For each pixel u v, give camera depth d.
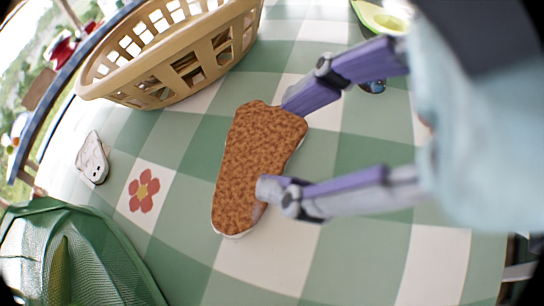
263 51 0.222
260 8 0.194
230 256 0.123
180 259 0.127
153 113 0.212
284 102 0.110
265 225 0.129
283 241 0.122
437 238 0.095
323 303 0.096
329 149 0.146
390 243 0.104
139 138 0.198
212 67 0.180
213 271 0.119
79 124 0.269
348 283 0.099
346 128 0.152
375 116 0.151
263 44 0.230
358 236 0.113
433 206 0.106
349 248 0.110
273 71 0.200
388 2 0.252
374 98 0.160
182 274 0.120
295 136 0.144
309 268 0.110
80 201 0.176
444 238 0.093
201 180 0.156
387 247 0.104
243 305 0.104
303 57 0.203
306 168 0.143
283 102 0.110
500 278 0.051
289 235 0.123
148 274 0.117
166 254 0.130
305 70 0.192
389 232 0.108
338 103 0.165
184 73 0.162
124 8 1.123
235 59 0.200
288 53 0.211
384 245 0.105
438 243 0.093
